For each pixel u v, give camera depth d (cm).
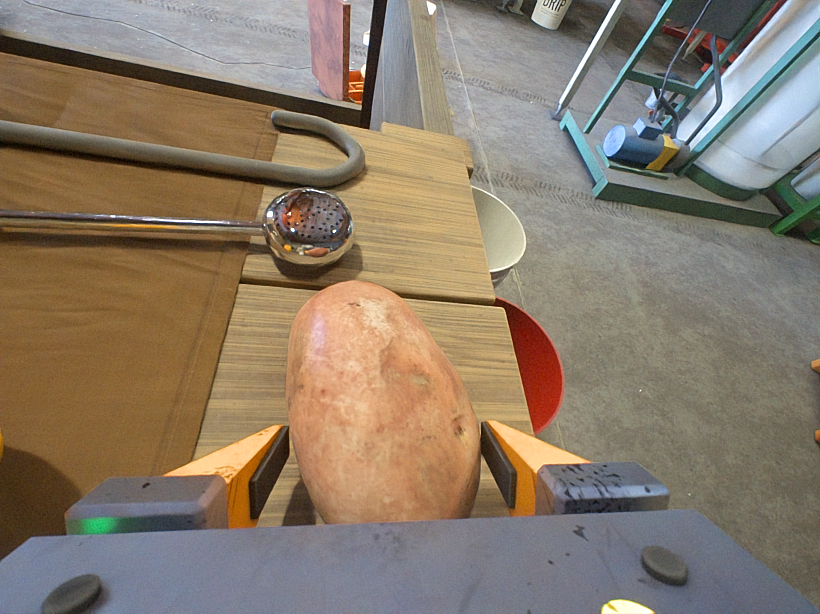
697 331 140.6
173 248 18.3
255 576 5.3
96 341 15.0
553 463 9.4
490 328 20.6
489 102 209.0
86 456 12.8
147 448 13.4
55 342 14.6
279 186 22.7
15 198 17.8
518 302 126.5
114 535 6.1
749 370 135.3
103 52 110.2
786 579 94.3
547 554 5.8
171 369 15.1
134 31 161.6
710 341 139.1
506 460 10.6
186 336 16.0
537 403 72.8
